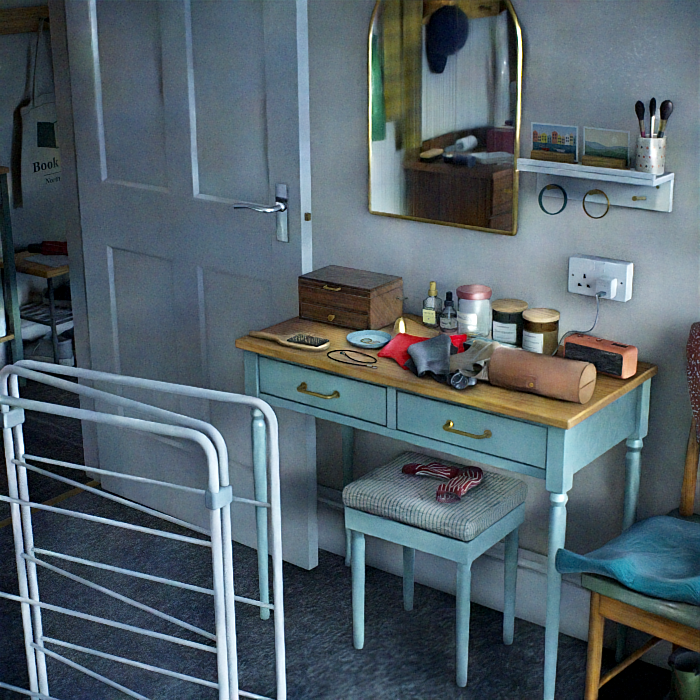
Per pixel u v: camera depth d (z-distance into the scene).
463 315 3.070
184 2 3.337
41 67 5.125
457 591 2.963
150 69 3.485
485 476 3.111
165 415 1.934
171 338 3.716
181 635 3.273
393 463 3.191
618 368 2.801
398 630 3.286
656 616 2.521
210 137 3.403
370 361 2.942
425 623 3.317
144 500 3.979
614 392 2.739
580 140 2.904
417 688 3.037
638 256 2.890
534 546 3.275
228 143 3.367
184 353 3.684
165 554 3.692
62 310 5.432
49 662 3.158
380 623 3.319
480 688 3.034
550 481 2.669
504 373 2.727
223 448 1.880
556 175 2.948
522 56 2.937
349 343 3.068
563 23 2.855
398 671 3.107
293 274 3.330
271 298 3.420
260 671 3.113
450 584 3.450
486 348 2.904
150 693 3.028
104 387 3.964
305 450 3.465
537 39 2.904
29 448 4.443
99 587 2.158
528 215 3.037
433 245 3.226
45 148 5.148
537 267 3.058
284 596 3.457
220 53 3.304
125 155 3.638
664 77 2.744
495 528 3.000
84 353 4.037
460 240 3.173
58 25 3.724
